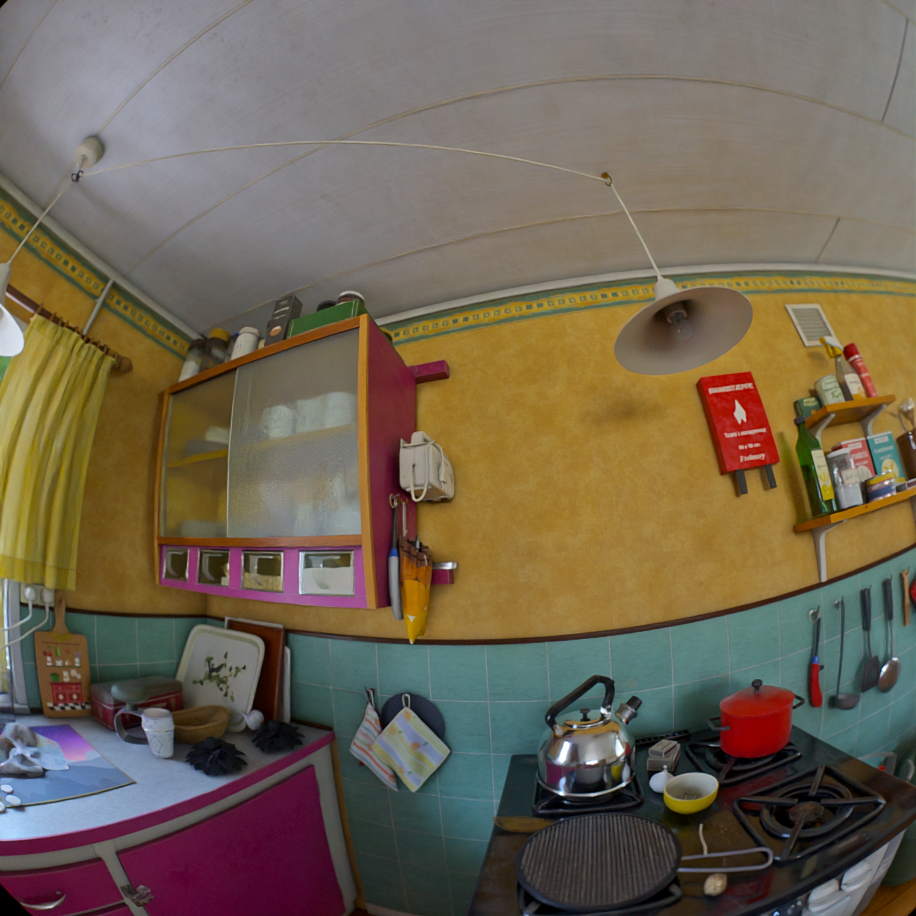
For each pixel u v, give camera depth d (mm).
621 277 1072
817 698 521
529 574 871
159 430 1002
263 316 1168
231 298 1051
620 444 919
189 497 870
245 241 849
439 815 681
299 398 813
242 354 935
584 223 904
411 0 343
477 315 1170
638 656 731
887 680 440
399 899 565
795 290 910
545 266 1069
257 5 276
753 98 446
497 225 915
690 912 131
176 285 931
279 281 1025
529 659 794
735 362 901
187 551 956
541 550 884
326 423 778
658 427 906
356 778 762
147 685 638
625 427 930
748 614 685
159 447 929
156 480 905
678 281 1032
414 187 783
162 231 724
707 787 367
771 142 542
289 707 841
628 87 512
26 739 200
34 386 493
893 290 778
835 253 826
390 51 446
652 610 766
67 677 456
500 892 244
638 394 950
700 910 128
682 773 456
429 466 819
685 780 402
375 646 891
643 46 409
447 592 905
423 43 437
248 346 952
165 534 876
